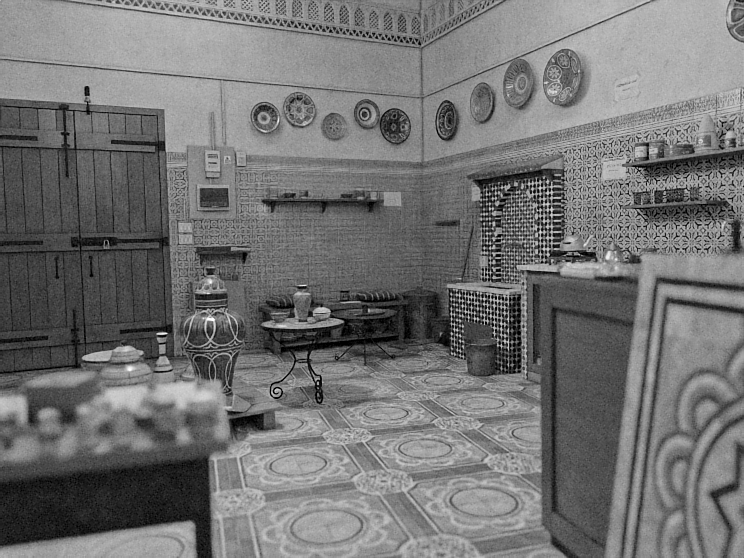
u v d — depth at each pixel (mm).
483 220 5630
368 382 4550
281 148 6052
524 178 5086
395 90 6569
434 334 6137
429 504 2470
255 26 5882
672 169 3918
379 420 3606
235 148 5855
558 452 2041
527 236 5181
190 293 5723
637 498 1497
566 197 4783
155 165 5550
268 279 6049
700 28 3709
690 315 1379
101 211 5373
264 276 6031
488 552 2088
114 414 1121
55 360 5272
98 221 5367
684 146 3692
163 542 2202
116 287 5459
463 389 4289
